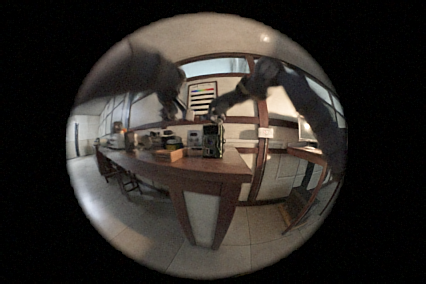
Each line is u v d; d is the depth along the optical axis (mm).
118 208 468
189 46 533
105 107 1935
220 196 210
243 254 193
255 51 481
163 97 166
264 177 773
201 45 528
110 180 951
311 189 532
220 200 210
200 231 278
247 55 570
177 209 265
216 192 210
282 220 414
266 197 783
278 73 65
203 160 282
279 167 704
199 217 257
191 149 522
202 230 273
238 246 296
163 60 54
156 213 667
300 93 57
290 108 596
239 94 151
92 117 1843
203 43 491
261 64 73
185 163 245
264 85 62
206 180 194
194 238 307
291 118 613
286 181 698
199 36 363
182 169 205
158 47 429
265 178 771
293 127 604
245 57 589
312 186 537
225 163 248
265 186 778
